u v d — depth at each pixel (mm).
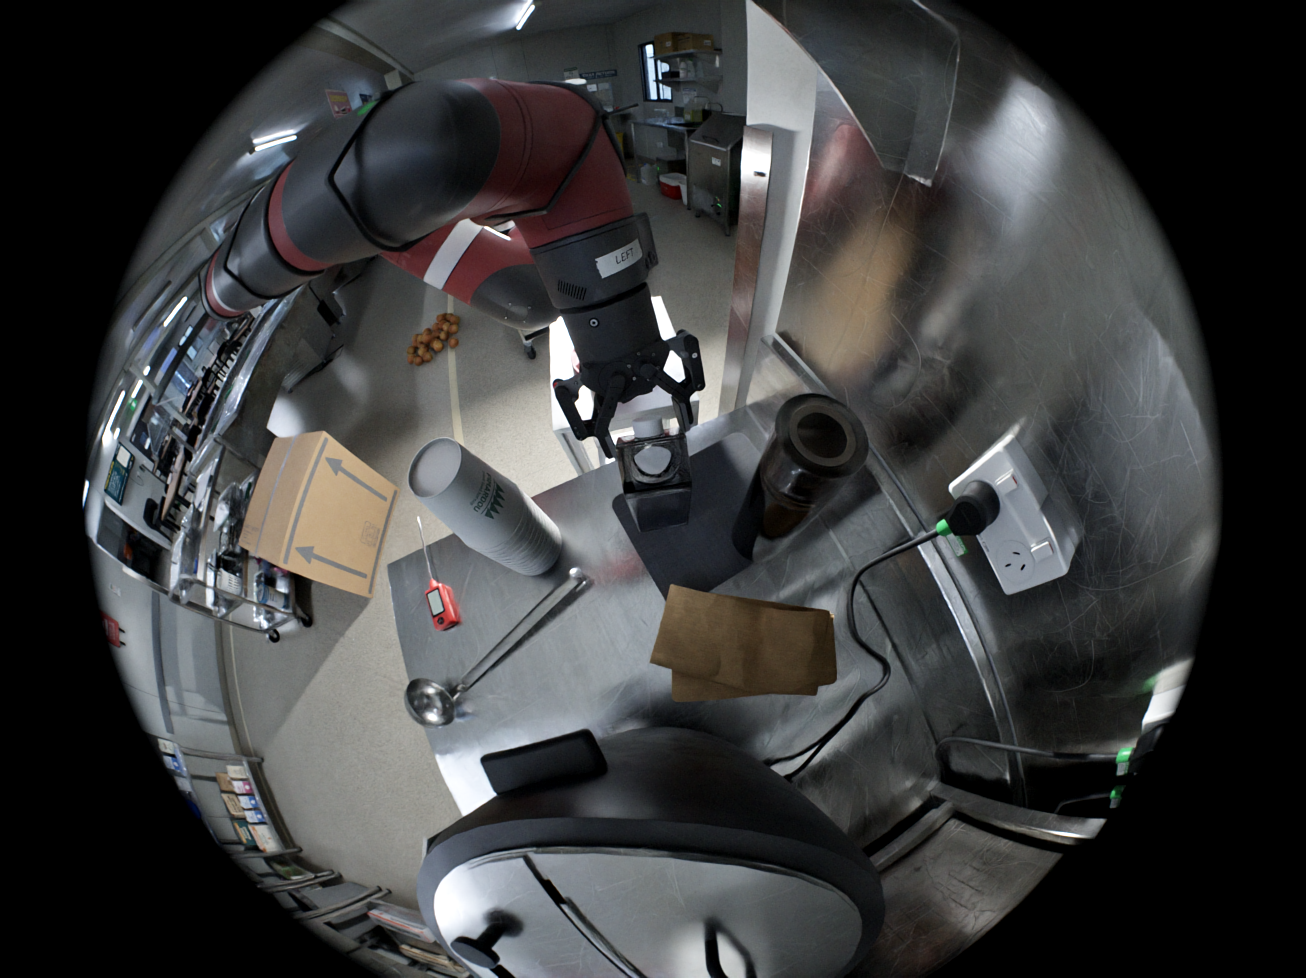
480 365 1956
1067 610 127
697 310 2017
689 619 399
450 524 292
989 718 197
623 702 380
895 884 130
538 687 392
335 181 60
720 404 724
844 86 84
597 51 2319
